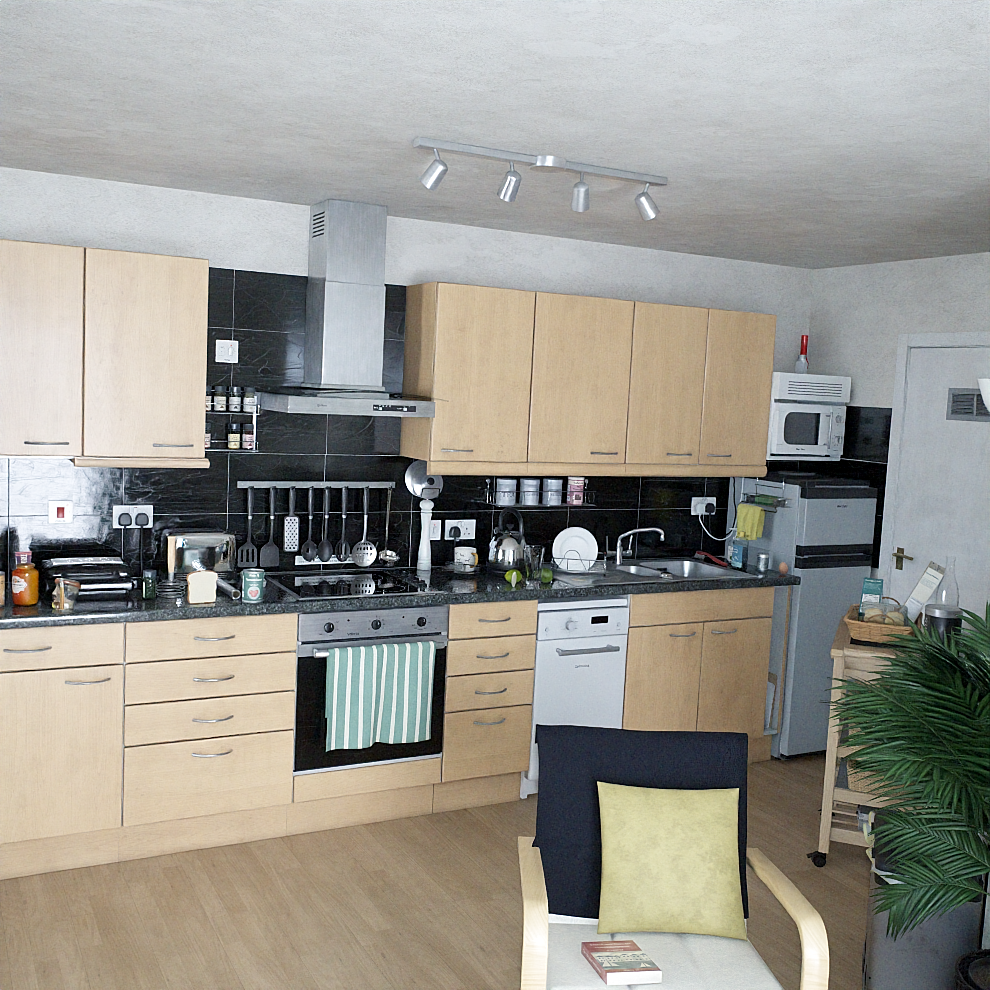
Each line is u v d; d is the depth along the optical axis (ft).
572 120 9.109
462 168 11.352
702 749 9.794
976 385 15.642
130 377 12.496
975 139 9.078
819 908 12.139
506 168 11.240
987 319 15.476
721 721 16.113
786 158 10.137
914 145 9.390
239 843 13.079
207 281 12.780
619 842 9.169
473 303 14.416
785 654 16.730
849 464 17.752
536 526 16.462
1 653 11.375
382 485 15.197
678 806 9.296
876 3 6.120
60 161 12.068
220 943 10.763
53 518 13.221
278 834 13.290
